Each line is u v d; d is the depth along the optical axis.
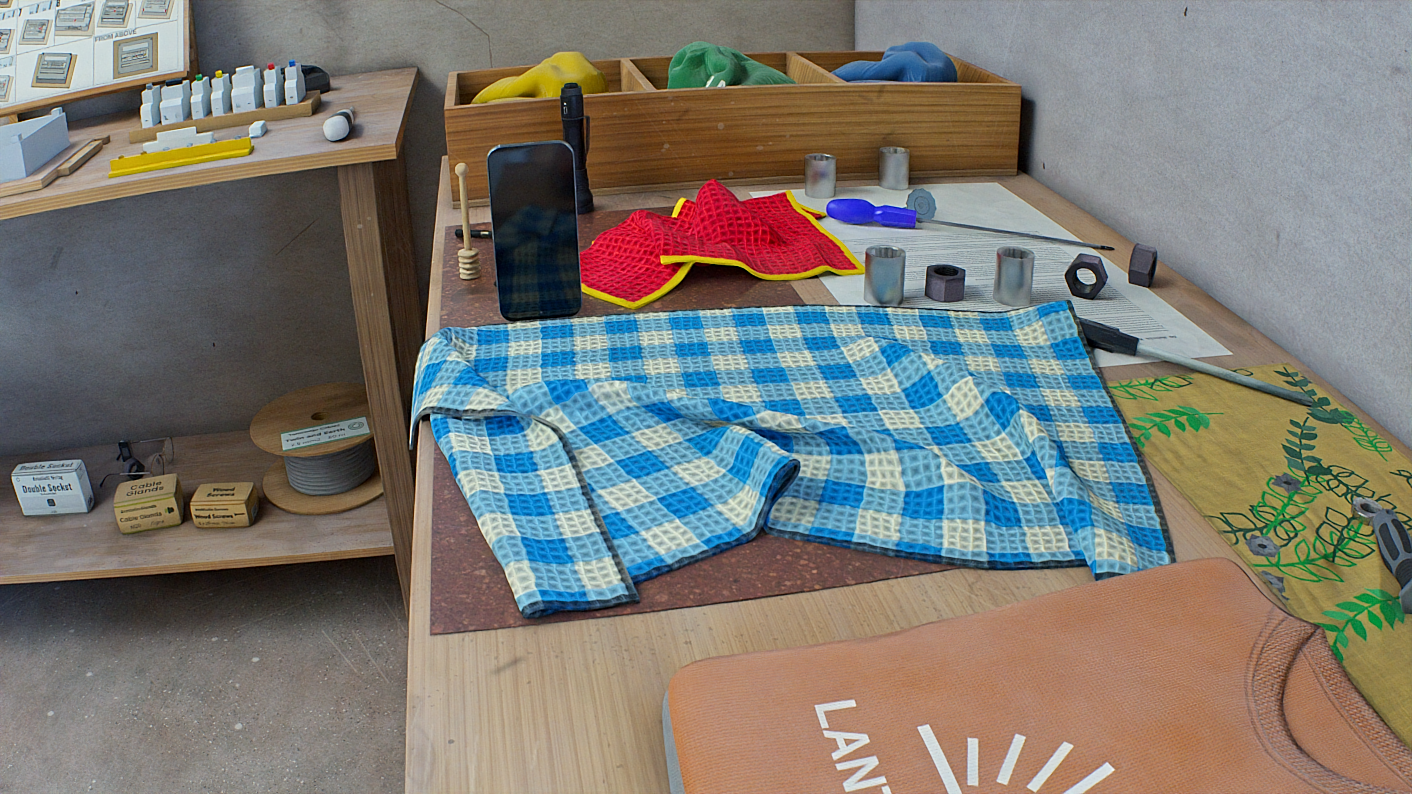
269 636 1.806
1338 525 0.599
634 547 0.623
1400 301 0.682
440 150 1.900
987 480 0.671
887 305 0.929
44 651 1.746
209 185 1.853
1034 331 0.859
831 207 1.125
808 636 0.551
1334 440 0.695
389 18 1.773
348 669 1.731
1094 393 0.770
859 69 1.343
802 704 0.456
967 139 1.279
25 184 1.267
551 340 0.881
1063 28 1.171
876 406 0.763
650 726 0.498
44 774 1.470
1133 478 0.664
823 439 0.701
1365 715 0.421
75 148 1.420
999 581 0.582
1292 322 0.833
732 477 0.680
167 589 1.925
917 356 0.783
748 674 0.470
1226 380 0.788
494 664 0.540
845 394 0.781
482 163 1.209
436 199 1.941
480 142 1.198
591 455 0.716
